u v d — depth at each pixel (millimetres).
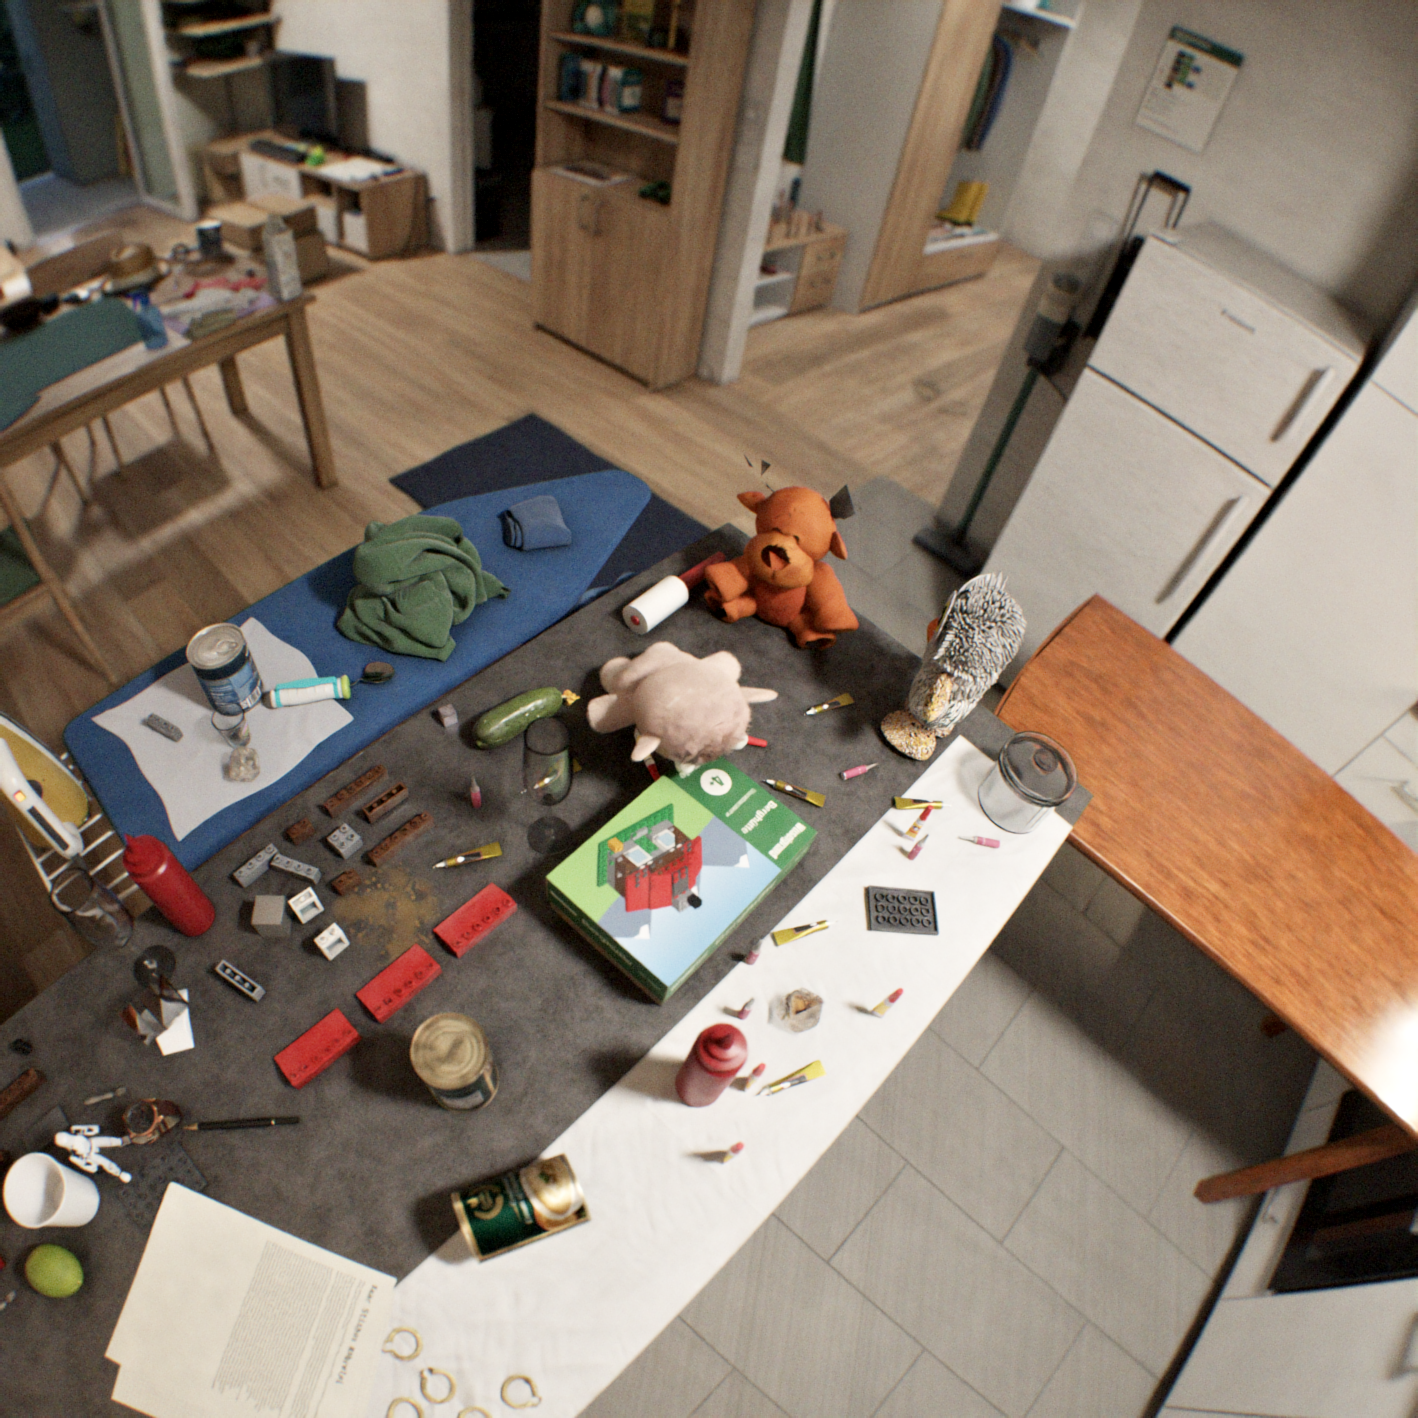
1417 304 1140
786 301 3740
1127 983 2066
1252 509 1609
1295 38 1193
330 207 3701
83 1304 690
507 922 996
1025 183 4868
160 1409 652
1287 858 1404
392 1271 772
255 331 2076
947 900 1085
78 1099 804
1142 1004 2038
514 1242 750
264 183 3910
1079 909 2172
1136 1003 2038
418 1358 729
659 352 3094
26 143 5572
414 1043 786
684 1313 1549
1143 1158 1812
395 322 3423
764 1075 935
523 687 1186
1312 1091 1819
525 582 1328
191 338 1926
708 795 1028
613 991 968
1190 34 1350
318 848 1014
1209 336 1439
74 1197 695
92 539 2488
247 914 955
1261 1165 1575
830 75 3076
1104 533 1946
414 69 3130
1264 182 1495
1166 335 1509
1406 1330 973
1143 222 1800
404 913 985
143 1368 670
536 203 2904
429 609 1186
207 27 3198
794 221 3565
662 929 927
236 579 2442
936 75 2843
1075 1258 1672
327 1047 866
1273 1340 1269
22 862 1849
